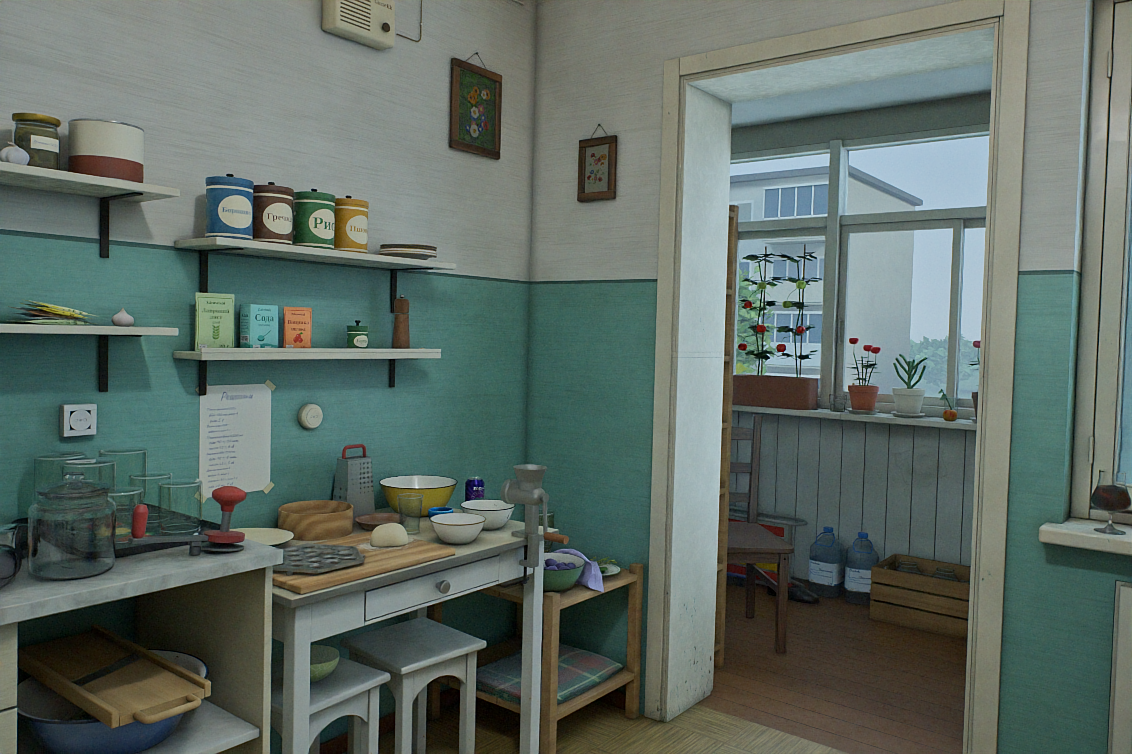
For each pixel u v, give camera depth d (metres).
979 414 2.306
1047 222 2.202
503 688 2.722
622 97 3.004
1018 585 2.253
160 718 1.570
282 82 2.404
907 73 2.684
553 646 2.569
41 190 1.936
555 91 3.187
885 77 2.731
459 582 2.236
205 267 2.243
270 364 2.412
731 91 2.931
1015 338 2.251
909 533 4.302
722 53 2.752
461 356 3.004
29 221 1.919
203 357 2.105
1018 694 2.256
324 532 2.308
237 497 1.742
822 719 2.979
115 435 2.086
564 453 3.180
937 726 2.948
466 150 2.956
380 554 2.108
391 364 2.749
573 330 3.148
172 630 2.018
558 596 2.578
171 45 2.154
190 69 2.195
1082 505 2.265
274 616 1.897
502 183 3.131
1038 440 2.220
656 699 2.932
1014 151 2.237
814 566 4.422
